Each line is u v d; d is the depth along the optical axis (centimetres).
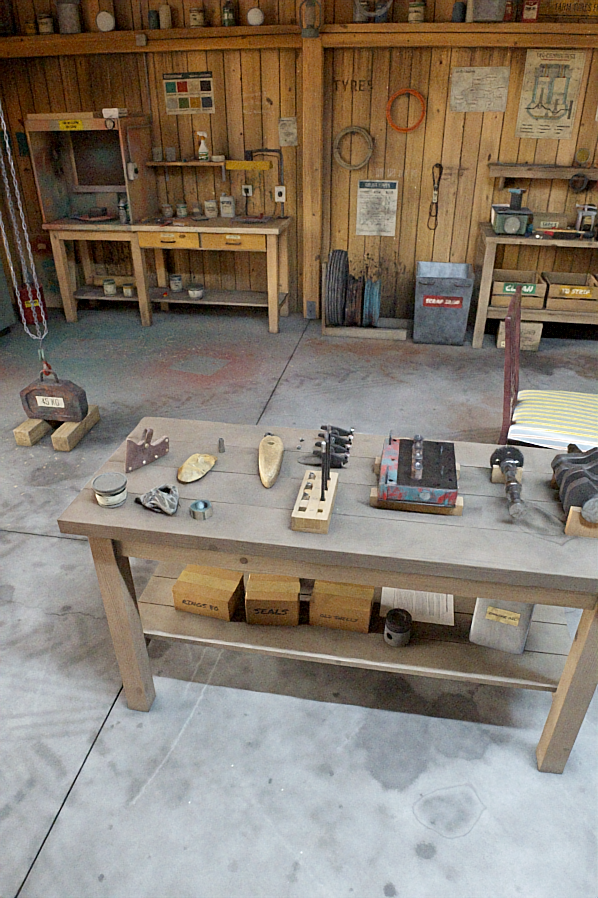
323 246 529.7
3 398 408.3
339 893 152.3
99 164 509.6
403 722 195.7
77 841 163.2
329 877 155.7
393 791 175.8
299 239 530.2
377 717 197.4
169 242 487.2
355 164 491.7
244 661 217.5
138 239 496.0
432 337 489.3
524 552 145.4
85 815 169.5
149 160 508.7
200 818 169.1
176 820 168.6
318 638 188.6
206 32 449.7
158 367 453.1
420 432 364.5
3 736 190.8
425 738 190.6
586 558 143.3
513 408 295.9
